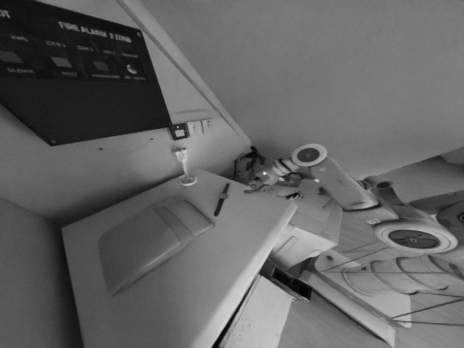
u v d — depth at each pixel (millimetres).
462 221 400
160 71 467
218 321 225
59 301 264
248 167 1183
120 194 584
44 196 415
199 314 229
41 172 385
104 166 489
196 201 494
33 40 244
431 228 227
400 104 379
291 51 341
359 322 805
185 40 416
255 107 639
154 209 408
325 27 274
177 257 317
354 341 770
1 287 211
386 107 403
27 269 264
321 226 646
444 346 740
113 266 270
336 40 289
